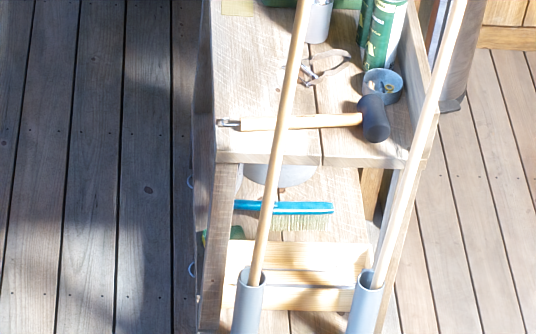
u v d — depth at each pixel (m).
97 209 3.493
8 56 3.916
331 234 3.228
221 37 2.861
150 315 3.247
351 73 2.815
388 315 3.324
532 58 4.169
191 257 3.401
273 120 2.634
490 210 3.641
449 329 3.310
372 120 2.628
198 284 3.066
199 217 3.225
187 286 3.328
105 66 3.927
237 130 2.646
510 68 4.120
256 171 3.301
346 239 3.220
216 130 2.640
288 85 2.368
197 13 4.162
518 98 4.014
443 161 3.769
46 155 3.623
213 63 2.793
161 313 3.255
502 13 4.047
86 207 3.494
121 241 3.418
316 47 2.869
